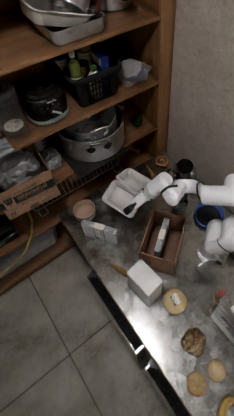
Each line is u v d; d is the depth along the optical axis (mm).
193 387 1293
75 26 1250
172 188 1317
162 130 2142
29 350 1954
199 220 1819
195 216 1800
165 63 1724
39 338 1999
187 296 1542
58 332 2027
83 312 2108
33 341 1987
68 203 2103
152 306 1506
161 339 1416
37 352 1949
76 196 2141
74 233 1739
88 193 2161
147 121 2113
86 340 2003
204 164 2024
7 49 1251
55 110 1447
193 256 1678
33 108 1421
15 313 2089
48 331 2027
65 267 2302
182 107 1904
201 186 1290
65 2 1253
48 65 1771
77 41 1311
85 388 1841
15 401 1790
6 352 1943
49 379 1862
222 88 1535
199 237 1752
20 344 1974
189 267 1638
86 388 1841
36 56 1226
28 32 1344
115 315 1548
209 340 1421
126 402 1805
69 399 1805
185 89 1787
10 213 1558
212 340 1421
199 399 1280
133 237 1737
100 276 1590
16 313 2089
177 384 1310
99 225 1613
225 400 1256
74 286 2216
